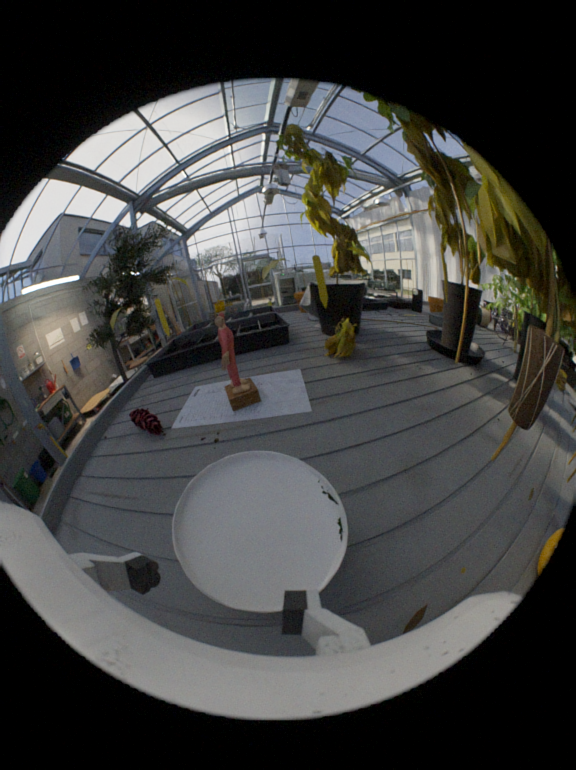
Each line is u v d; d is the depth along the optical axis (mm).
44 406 1223
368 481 195
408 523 138
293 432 289
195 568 83
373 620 64
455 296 309
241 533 108
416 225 1939
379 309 975
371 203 1869
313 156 247
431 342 445
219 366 570
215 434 314
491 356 356
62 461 826
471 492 123
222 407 378
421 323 696
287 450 261
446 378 319
